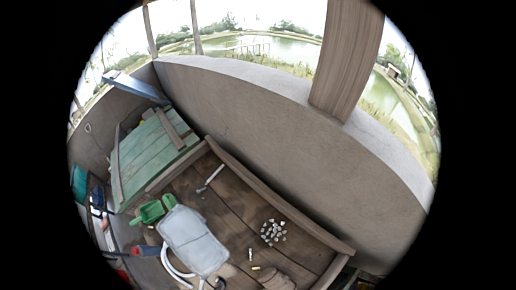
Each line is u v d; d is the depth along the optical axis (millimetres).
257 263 355
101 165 1010
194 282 269
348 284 194
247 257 372
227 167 628
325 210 378
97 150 886
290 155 346
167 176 527
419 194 80
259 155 488
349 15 65
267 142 391
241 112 390
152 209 459
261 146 434
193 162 633
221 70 344
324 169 277
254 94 297
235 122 460
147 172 604
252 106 332
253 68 342
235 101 373
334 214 348
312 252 366
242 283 293
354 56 109
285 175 438
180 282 252
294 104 235
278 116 288
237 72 323
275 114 291
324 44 130
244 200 527
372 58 89
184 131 807
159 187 511
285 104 251
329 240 326
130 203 497
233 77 308
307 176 346
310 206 444
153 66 1161
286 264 345
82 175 506
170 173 535
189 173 602
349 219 297
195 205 503
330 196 315
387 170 141
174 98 1116
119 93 937
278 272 288
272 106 281
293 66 3719
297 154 321
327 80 171
